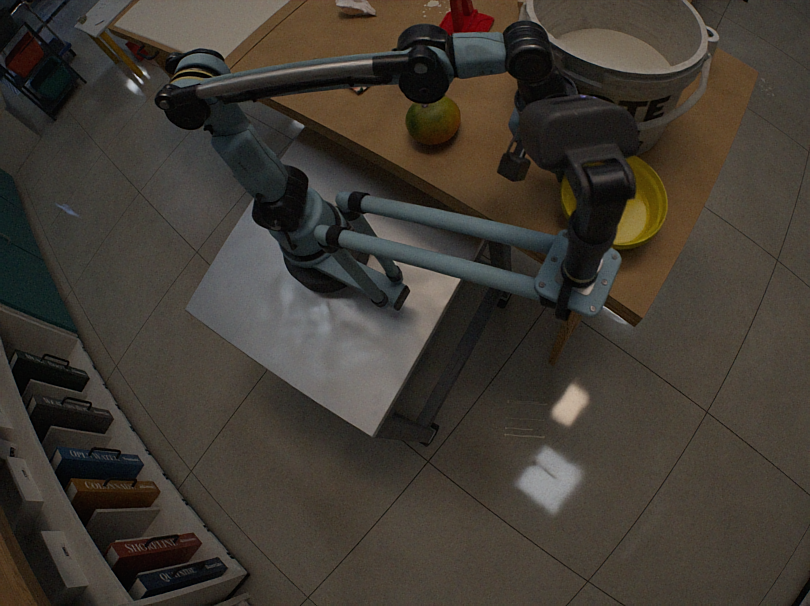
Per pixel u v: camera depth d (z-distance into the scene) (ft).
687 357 3.955
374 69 1.160
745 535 3.234
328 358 2.632
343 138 2.355
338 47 2.576
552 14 1.758
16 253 5.382
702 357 3.914
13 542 1.820
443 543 3.955
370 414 2.477
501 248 3.222
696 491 3.539
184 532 4.184
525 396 4.227
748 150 4.402
